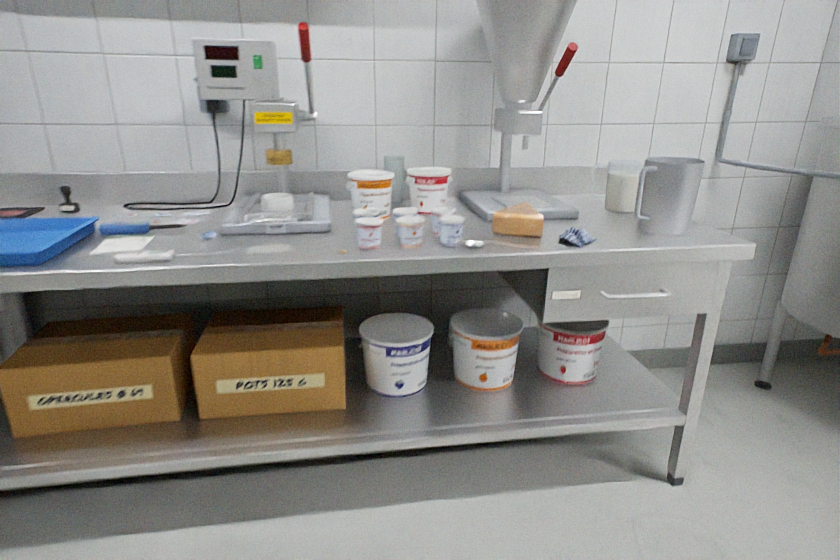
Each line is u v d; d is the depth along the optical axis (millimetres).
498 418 1518
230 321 1641
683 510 1542
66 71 1622
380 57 1738
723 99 1962
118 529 1464
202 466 1356
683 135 1985
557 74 1526
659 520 1505
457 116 1837
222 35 1650
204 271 1161
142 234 1394
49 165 1700
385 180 1524
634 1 1801
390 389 1595
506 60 1542
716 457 1763
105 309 1877
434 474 1669
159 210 1658
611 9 1798
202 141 1742
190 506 1541
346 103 1769
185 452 1373
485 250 1283
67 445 1400
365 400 1599
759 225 2162
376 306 2028
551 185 1930
